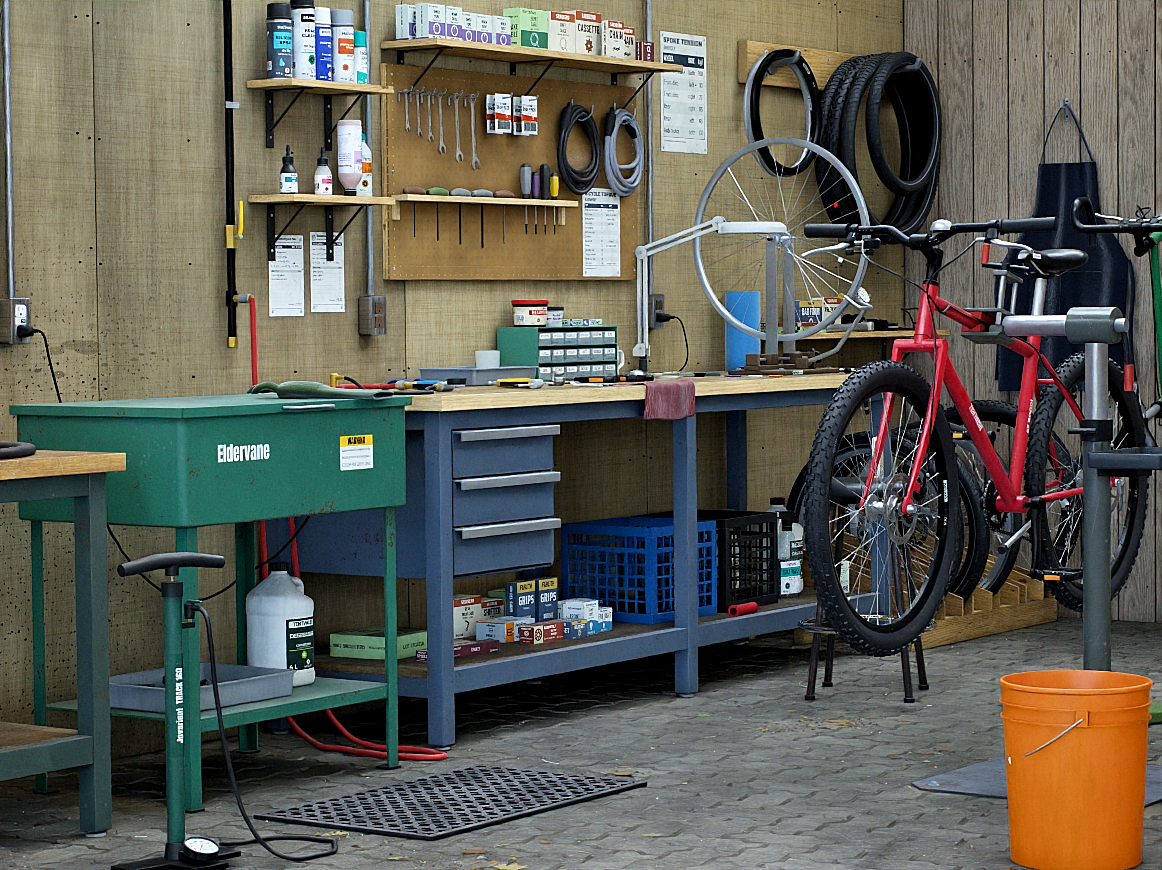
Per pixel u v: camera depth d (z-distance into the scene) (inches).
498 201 328.87
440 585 286.99
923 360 413.41
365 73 307.94
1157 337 359.37
